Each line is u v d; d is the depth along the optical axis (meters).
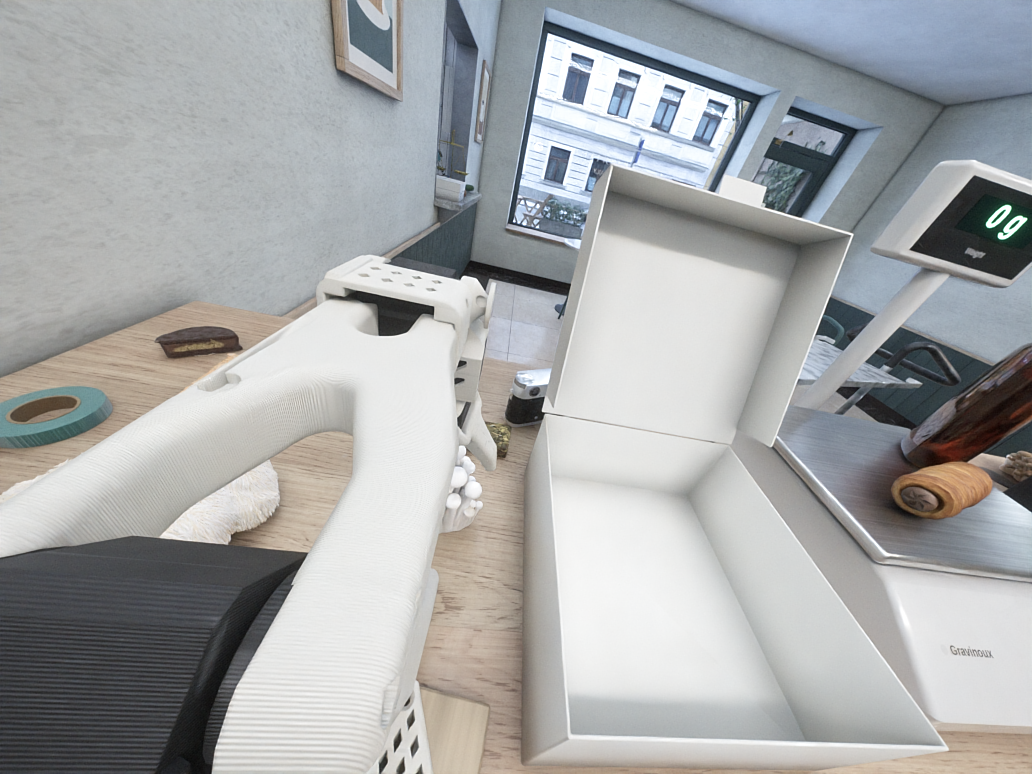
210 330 0.417
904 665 0.249
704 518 0.364
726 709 0.233
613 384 0.324
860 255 3.650
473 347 0.165
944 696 0.236
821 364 1.052
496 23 2.711
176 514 0.061
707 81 3.260
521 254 3.921
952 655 0.250
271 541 0.257
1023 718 0.241
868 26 2.383
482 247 3.871
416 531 0.051
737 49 2.905
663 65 3.189
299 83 0.656
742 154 3.452
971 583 0.286
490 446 0.237
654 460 0.362
